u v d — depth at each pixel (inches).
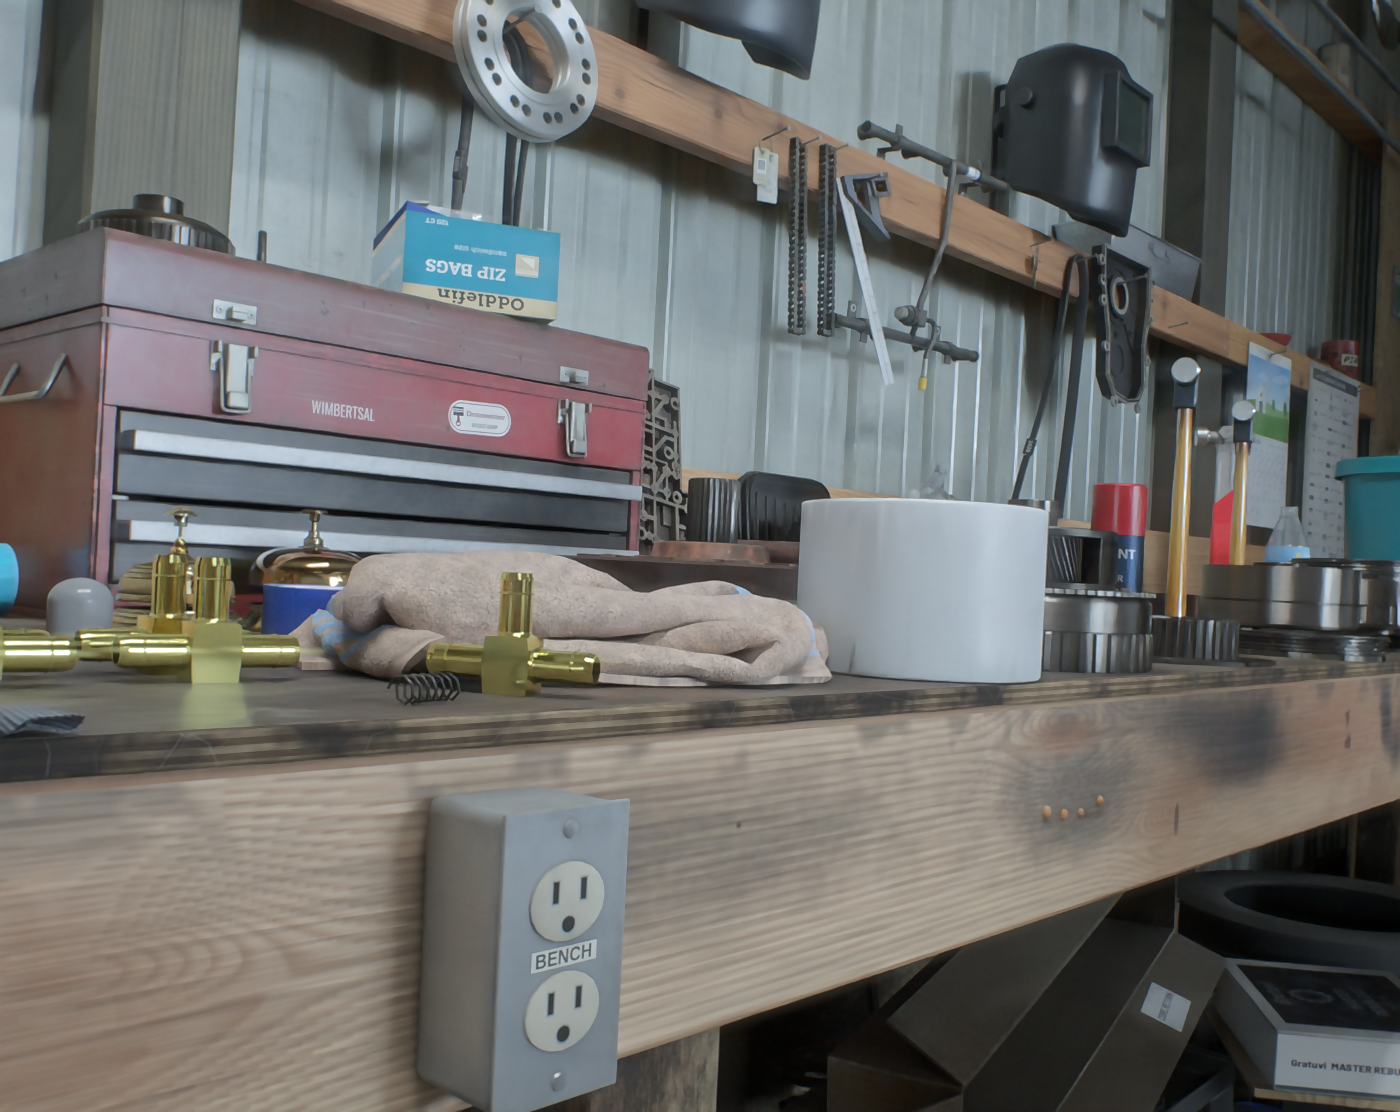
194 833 16.09
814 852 25.31
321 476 39.91
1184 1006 69.07
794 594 38.24
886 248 87.53
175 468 36.53
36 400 37.74
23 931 14.63
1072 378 96.50
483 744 19.26
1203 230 116.27
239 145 53.73
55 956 14.90
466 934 17.74
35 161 47.96
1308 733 46.13
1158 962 73.16
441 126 61.13
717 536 41.96
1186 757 38.27
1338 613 58.13
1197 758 38.88
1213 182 117.01
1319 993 78.13
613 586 27.54
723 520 42.03
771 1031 75.67
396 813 18.25
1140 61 114.11
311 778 17.25
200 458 37.06
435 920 18.22
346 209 57.52
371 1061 18.11
